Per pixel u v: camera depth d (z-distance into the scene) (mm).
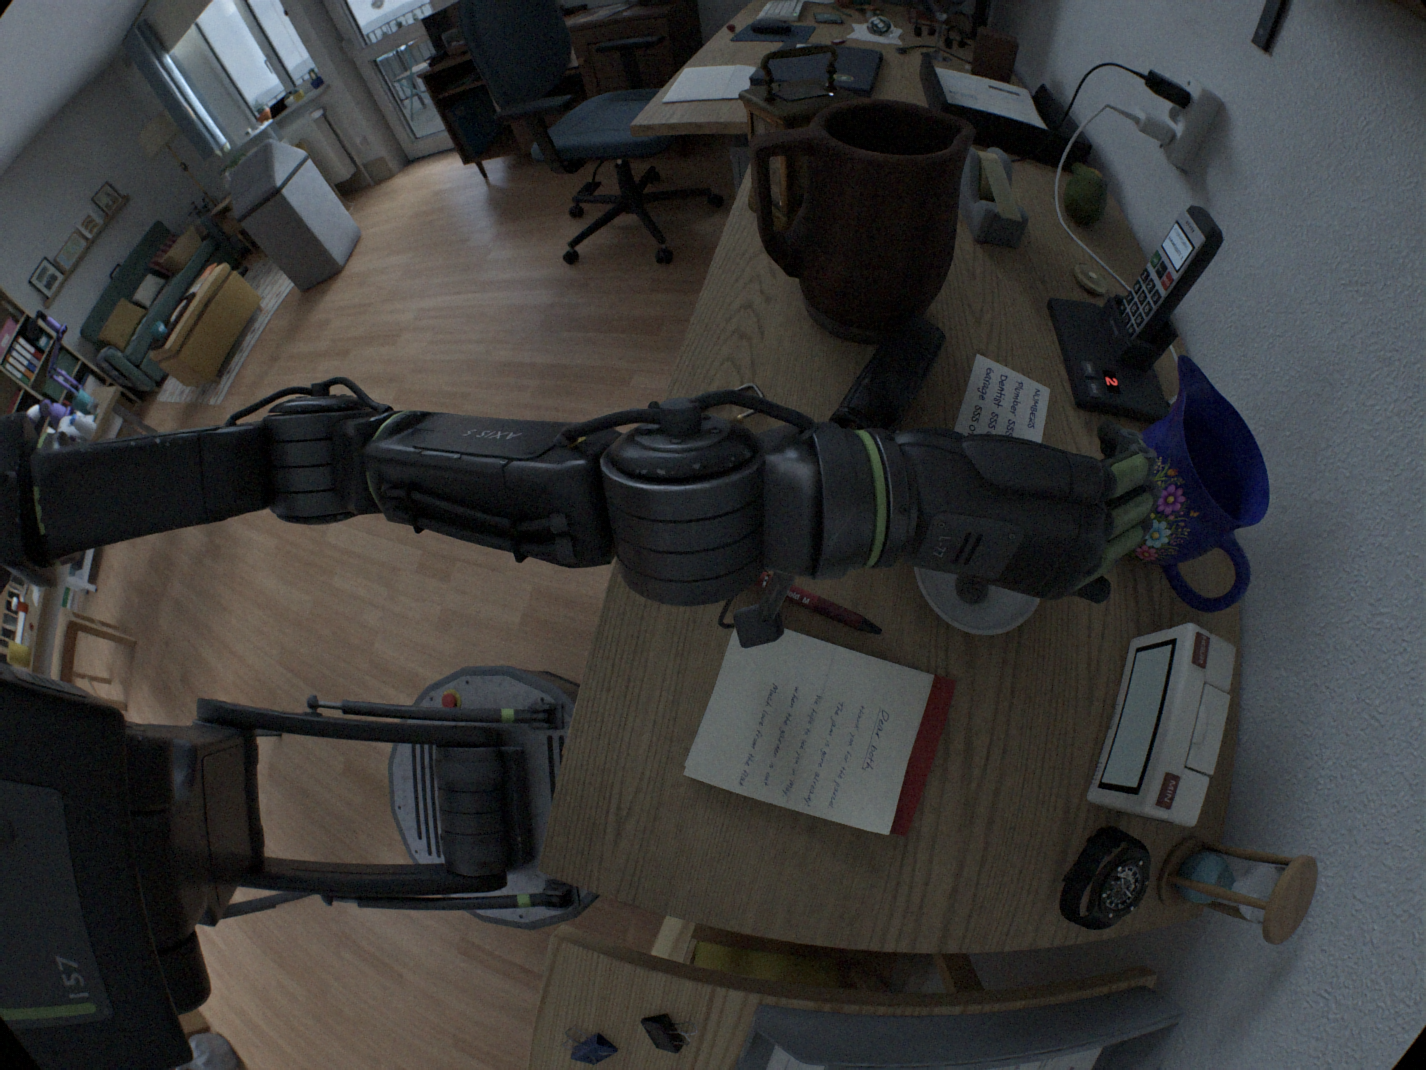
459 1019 693
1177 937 186
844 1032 191
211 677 1108
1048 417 342
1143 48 283
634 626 317
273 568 1236
